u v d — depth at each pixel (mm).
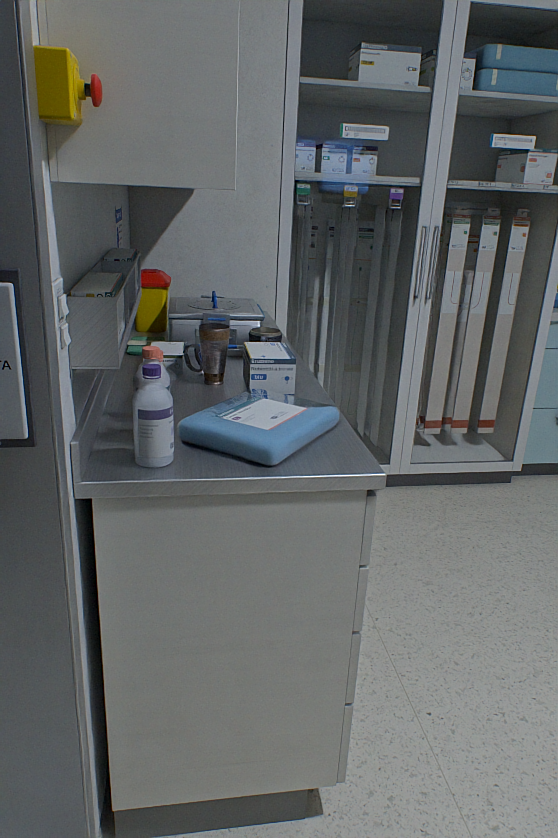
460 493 3099
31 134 754
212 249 2530
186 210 2462
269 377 1540
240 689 1274
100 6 831
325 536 1178
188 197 2447
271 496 1130
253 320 1865
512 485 3214
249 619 1217
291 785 1393
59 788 1115
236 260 2560
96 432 1258
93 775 1272
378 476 1145
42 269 808
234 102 896
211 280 2572
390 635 2074
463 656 1995
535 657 2006
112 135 886
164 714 1266
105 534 1104
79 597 1119
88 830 1161
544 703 1823
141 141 895
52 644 1008
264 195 2489
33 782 1101
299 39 2313
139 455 1119
